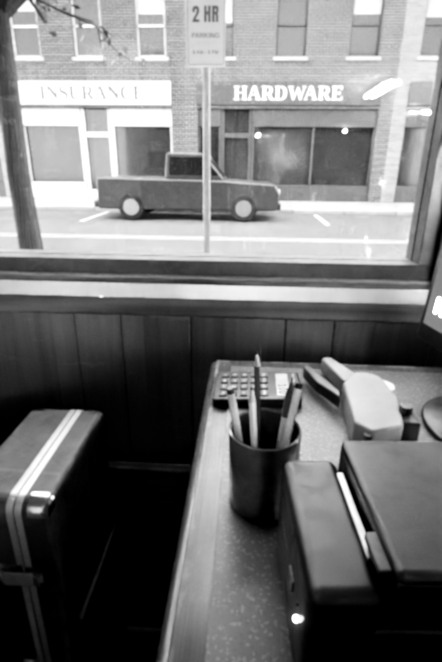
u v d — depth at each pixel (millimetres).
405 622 275
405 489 330
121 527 1146
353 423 592
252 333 925
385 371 818
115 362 969
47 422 791
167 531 1142
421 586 264
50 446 725
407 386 763
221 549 438
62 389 1002
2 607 683
